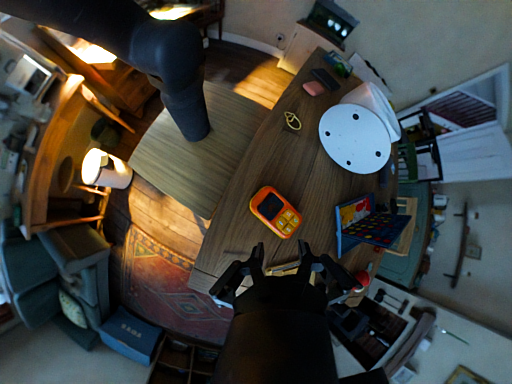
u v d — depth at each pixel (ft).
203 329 3.122
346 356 2.126
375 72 1.822
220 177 1.224
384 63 1.538
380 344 1.739
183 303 3.027
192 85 0.486
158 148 1.071
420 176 3.077
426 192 2.308
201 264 0.932
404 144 1.718
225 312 3.321
